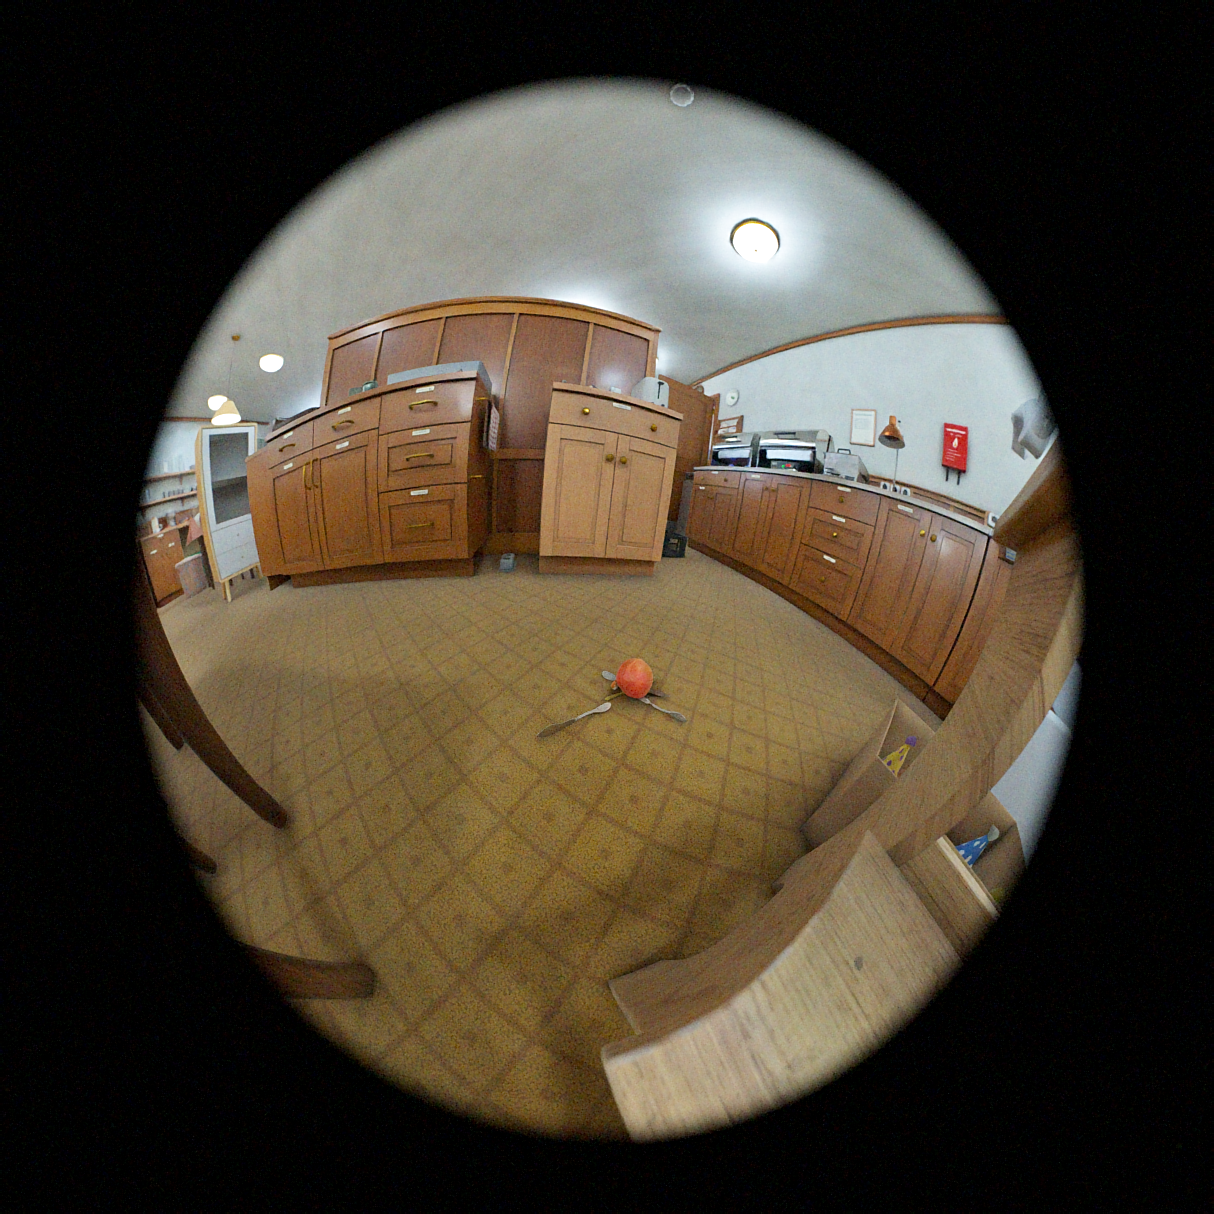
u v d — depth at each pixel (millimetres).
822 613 1138
